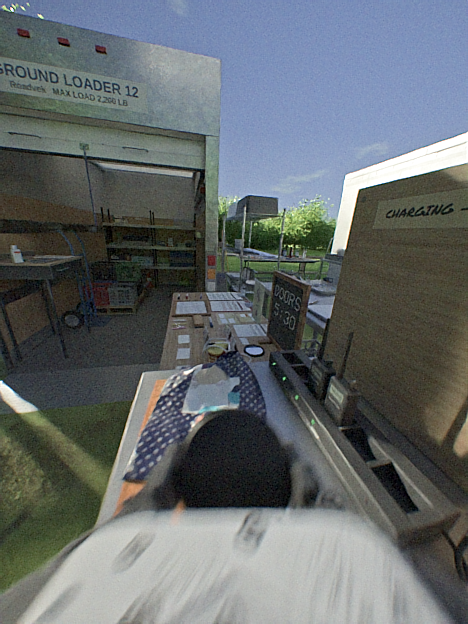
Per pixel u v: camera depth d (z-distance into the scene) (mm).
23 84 1260
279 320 954
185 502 109
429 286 393
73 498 1012
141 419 455
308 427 447
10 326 1861
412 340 426
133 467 351
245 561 57
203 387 516
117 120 1406
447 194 362
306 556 58
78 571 56
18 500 994
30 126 1379
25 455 1185
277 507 108
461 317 348
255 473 115
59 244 2668
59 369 1899
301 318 760
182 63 1380
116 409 1502
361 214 541
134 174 4279
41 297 2314
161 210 4575
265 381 593
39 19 1189
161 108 1434
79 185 3221
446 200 364
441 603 64
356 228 558
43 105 1308
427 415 402
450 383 365
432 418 394
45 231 2401
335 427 401
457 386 356
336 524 67
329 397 435
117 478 345
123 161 1543
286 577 53
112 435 1331
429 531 276
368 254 524
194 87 1433
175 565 56
